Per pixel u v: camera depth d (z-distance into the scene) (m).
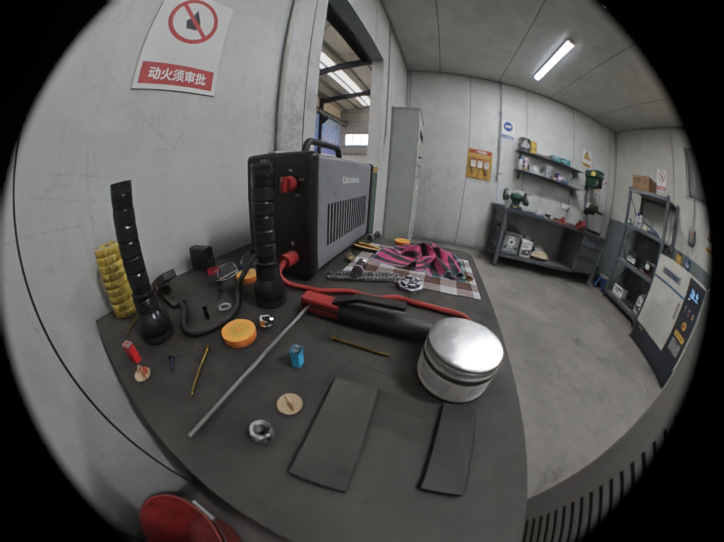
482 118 2.543
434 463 0.130
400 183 2.371
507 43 1.172
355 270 0.456
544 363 1.030
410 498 0.104
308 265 0.426
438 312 0.364
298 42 0.561
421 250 0.608
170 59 0.217
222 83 0.388
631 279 1.417
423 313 0.360
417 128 2.077
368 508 0.097
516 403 0.179
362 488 0.115
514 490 0.083
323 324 0.322
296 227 0.404
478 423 0.166
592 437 0.393
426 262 0.537
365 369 0.246
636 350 0.740
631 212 1.409
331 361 0.255
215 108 0.406
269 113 0.594
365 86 15.599
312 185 0.368
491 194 2.931
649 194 0.775
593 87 0.903
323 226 0.443
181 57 0.239
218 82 0.375
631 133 0.932
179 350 0.226
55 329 0.110
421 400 0.203
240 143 0.531
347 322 0.319
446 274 0.493
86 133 0.127
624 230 1.422
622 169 1.468
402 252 0.626
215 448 0.126
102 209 0.219
